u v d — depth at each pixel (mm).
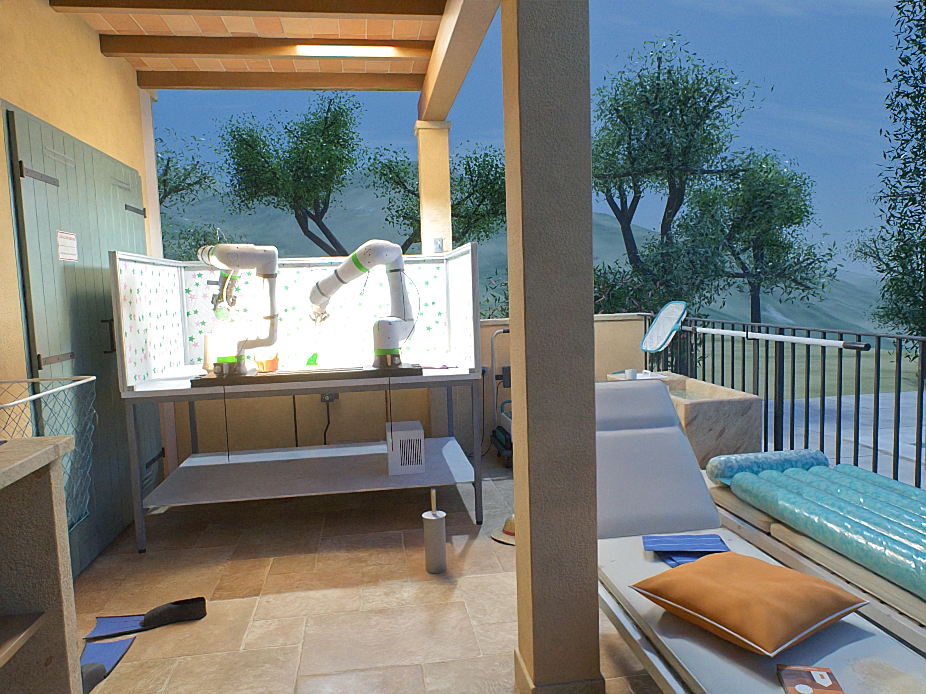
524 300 1806
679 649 1617
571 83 1771
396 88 4464
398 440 3656
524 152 1769
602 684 1924
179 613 2559
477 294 3378
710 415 3353
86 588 2887
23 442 1657
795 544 2282
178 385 3330
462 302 3930
